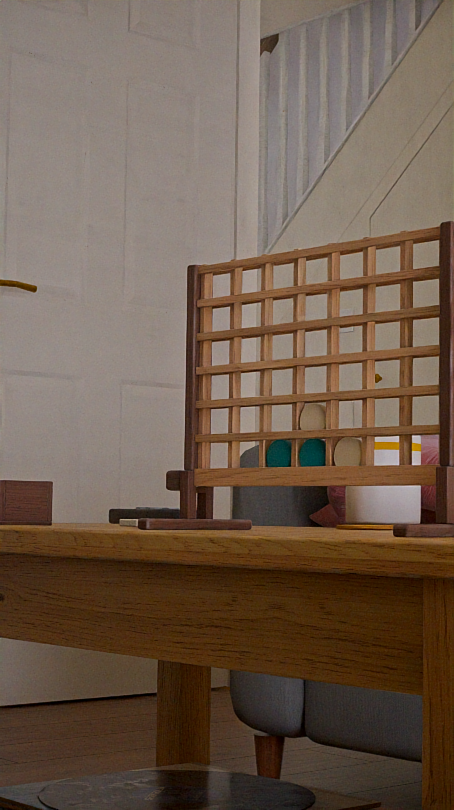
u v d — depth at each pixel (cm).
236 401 129.9
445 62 500.2
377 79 653.1
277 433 125.9
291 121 694.6
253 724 247.8
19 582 142.4
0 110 350.6
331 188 539.0
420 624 103.3
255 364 128.4
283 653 113.7
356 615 108.0
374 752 229.4
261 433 127.4
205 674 185.5
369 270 120.0
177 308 384.8
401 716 224.2
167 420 380.4
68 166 363.3
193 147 391.0
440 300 113.3
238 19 407.4
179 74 388.1
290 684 241.4
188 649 122.4
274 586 114.9
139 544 121.8
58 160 361.4
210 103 394.8
